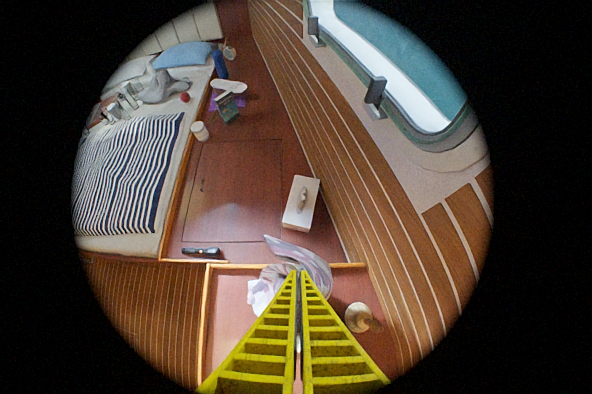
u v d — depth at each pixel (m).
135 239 0.805
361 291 0.529
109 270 1.367
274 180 0.892
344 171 0.539
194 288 1.295
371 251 0.496
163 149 0.973
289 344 0.063
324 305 0.090
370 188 0.421
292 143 0.980
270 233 0.784
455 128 0.182
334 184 0.653
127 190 0.848
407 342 0.393
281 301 0.096
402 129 0.269
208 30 1.476
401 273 0.374
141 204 0.818
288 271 0.174
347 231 0.642
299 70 0.670
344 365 0.053
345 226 0.648
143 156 0.962
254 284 0.544
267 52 1.142
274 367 0.055
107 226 0.799
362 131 0.388
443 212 0.236
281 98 1.151
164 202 0.878
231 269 0.579
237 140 1.012
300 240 0.764
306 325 0.074
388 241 0.400
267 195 0.860
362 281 0.541
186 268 1.074
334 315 0.080
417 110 0.255
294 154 0.949
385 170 0.348
